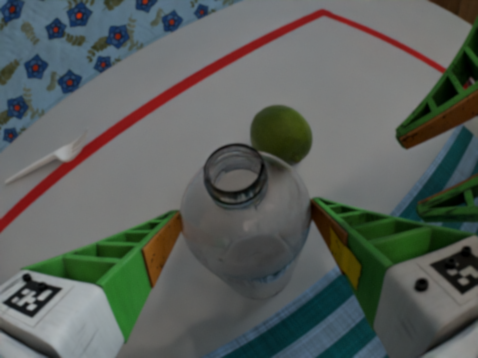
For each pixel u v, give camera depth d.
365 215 0.084
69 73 0.430
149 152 0.318
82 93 0.446
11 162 0.368
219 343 0.178
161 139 0.329
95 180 0.305
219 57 0.426
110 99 0.409
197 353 0.174
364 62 0.366
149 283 0.076
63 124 0.396
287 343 0.168
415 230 0.058
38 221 0.279
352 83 0.339
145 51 0.495
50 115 0.427
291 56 0.398
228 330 0.184
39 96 0.409
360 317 0.168
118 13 0.425
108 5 0.401
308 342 0.165
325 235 0.092
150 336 0.186
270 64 0.391
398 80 0.331
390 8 0.497
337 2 0.528
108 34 0.439
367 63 0.364
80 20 0.382
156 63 0.453
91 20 0.397
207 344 0.178
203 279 0.215
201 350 0.175
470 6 0.813
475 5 0.771
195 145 0.313
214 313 0.195
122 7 0.422
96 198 0.288
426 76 0.330
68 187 0.306
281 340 0.171
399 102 0.304
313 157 0.275
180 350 0.176
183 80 0.401
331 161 0.268
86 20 0.390
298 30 0.451
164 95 0.385
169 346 0.179
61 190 0.305
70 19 0.367
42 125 0.413
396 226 0.070
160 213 0.263
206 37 0.483
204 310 0.197
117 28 0.444
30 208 0.294
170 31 0.527
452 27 0.434
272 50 0.417
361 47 0.394
